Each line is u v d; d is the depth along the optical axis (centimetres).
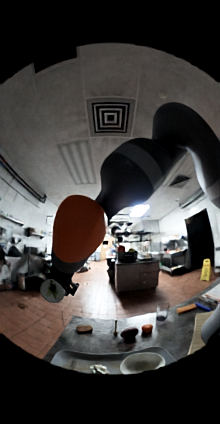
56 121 77.1
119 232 266.6
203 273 128.9
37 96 30.5
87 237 15.8
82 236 15.6
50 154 129.2
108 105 67.1
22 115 44.6
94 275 329.5
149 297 139.9
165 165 15.5
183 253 273.1
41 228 242.6
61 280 19.6
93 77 28.8
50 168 161.2
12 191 130.2
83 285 218.5
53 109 58.8
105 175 17.8
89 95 52.1
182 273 226.1
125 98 57.1
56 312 73.7
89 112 74.5
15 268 110.0
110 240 844.5
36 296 95.5
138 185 15.2
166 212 409.5
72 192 254.1
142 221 518.2
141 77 25.9
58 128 88.3
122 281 177.5
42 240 240.8
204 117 42.3
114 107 71.2
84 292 174.6
